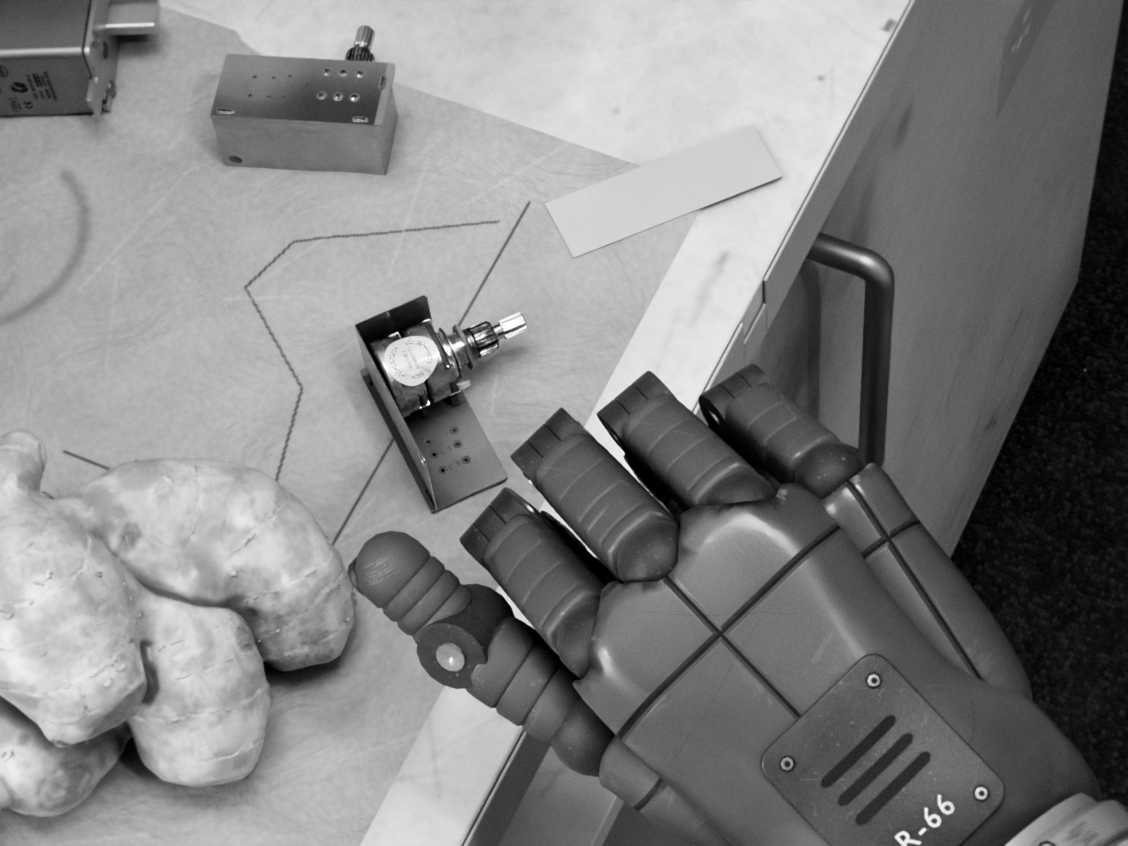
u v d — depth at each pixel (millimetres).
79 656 615
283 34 808
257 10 814
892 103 923
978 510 1588
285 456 723
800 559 519
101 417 735
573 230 756
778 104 777
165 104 795
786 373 916
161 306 754
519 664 547
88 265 765
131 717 645
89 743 653
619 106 782
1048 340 1527
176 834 665
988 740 518
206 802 669
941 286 1140
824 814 515
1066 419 1617
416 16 807
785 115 775
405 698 679
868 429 931
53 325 754
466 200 766
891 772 514
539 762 696
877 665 517
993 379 1378
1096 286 1668
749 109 777
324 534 676
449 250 757
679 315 739
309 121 754
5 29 777
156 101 796
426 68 796
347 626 675
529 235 757
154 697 640
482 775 668
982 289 1244
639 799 540
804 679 517
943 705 519
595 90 786
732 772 519
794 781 516
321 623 666
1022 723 524
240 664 646
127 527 646
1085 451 1604
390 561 548
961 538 1578
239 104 759
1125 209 1698
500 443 720
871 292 859
